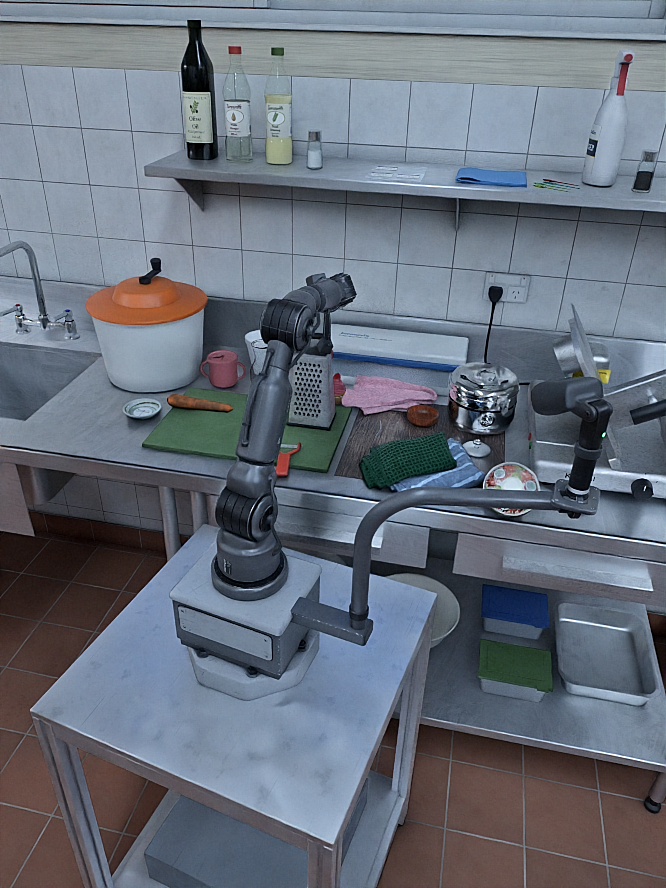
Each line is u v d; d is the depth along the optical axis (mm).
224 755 1110
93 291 2180
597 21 1615
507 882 1710
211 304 2114
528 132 1708
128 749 1115
